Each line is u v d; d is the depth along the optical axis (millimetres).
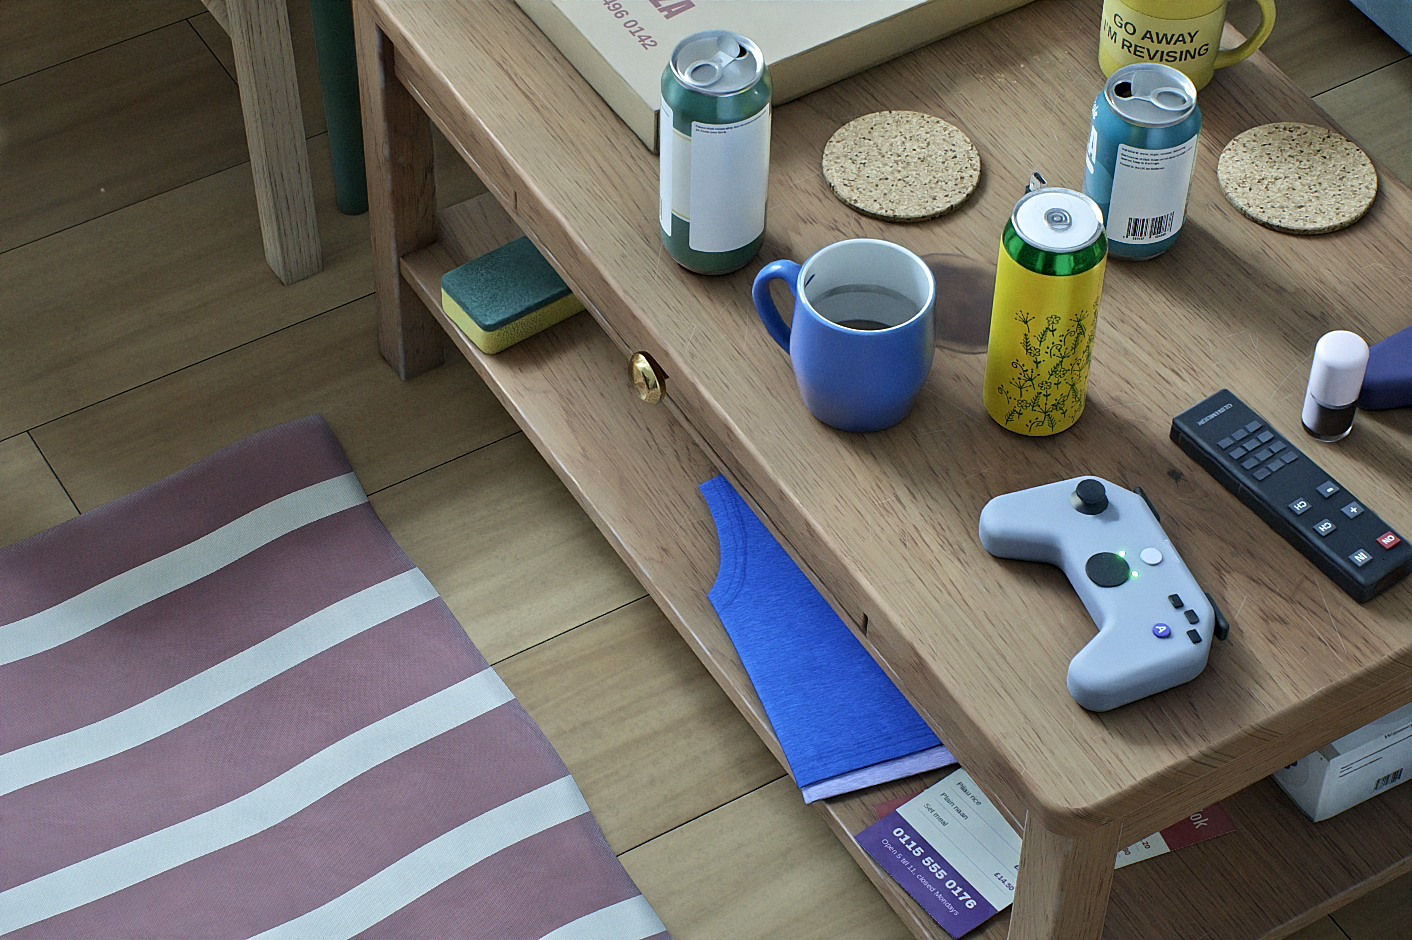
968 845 2082
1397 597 1840
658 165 2072
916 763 2124
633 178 2063
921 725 2142
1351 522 1852
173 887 2208
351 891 2208
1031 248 1813
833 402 1893
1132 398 1941
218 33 2812
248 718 2305
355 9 2296
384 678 2326
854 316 1946
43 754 2281
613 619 2379
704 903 2213
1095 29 2168
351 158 2620
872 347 1856
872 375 1871
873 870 2076
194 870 2217
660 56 2077
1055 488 1855
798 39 2090
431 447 2491
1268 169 2070
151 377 2535
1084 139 2095
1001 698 1787
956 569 1849
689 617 2209
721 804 2269
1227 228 2041
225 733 2296
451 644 2348
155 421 2504
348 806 2255
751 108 1906
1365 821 2103
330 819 2248
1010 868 2070
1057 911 1844
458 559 2416
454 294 2368
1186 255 2024
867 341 1852
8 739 2289
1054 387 1881
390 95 2323
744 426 1921
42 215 2656
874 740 2133
